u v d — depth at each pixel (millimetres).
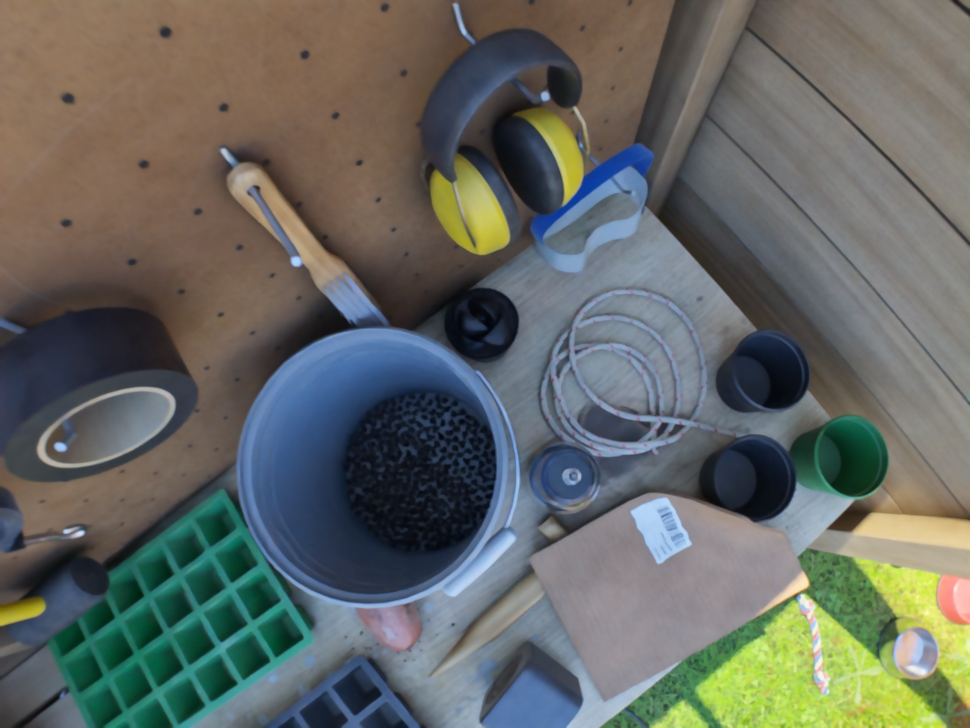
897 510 766
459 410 656
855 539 838
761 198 623
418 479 630
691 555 614
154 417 318
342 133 313
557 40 368
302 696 583
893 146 421
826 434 643
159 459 482
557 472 440
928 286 480
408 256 501
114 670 544
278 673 590
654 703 1346
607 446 641
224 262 334
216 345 403
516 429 660
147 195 250
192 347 383
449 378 530
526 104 415
